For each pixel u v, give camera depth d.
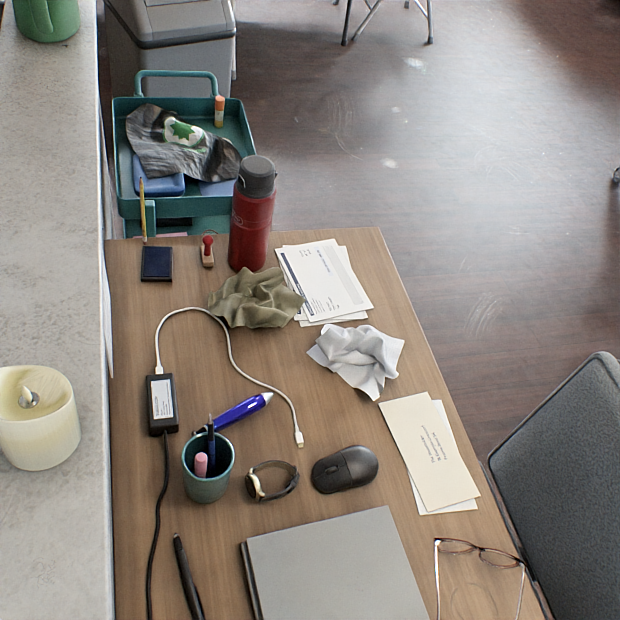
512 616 0.871
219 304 1.125
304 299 1.161
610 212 2.800
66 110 0.934
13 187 0.810
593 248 2.611
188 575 0.829
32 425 0.510
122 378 1.021
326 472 0.939
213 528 0.886
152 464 0.933
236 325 1.093
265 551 0.852
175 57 2.043
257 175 1.039
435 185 2.725
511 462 1.232
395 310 1.215
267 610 0.804
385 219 2.521
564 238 2.624
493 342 2.178
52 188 0.820
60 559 0.527
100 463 0.587
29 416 0.532
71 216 0.792
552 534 1.117
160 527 0.875
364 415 1.047
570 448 1.070
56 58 1.021
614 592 0.990
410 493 0.968
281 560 0.847
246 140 1.500
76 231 0.776
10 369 0.552
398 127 2.983
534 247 2.554
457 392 2.012
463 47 3.656
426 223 2.546
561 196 2.821
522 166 2.931
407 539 0.919
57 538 0.538
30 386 0.552
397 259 2.378
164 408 0.966
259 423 1.006
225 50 2.126
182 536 0.872
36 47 1.033
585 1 4.448
